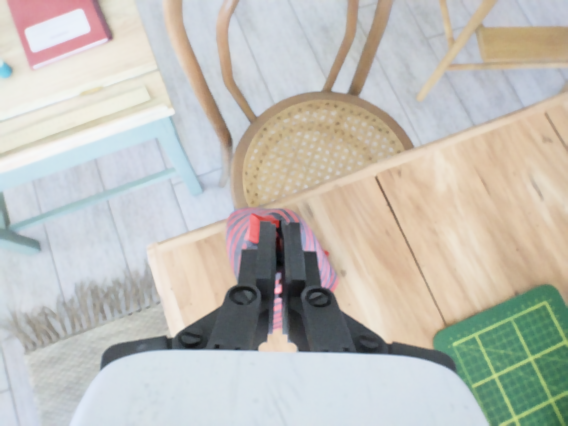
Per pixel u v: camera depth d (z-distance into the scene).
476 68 1.298
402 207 0.528
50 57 0.760
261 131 0.875
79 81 0.760
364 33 1.487
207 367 0.104
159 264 0.500
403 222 0.523
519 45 1.135
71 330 1.188
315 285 0.152
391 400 0.097
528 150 0.554
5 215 1.133
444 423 0.093
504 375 0.476
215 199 1.311
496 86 1.449
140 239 1.271
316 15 1.498
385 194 0.533
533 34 1.146
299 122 0.885
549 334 0.489
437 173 0.541
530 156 0.552
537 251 0.518
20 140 0.724
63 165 0.820
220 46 0.661
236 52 1.448
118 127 0.741
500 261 0.513
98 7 0.790
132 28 0.792
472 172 0.543
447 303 0.498
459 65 1.292
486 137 0.557
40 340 1.178
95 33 0.776
